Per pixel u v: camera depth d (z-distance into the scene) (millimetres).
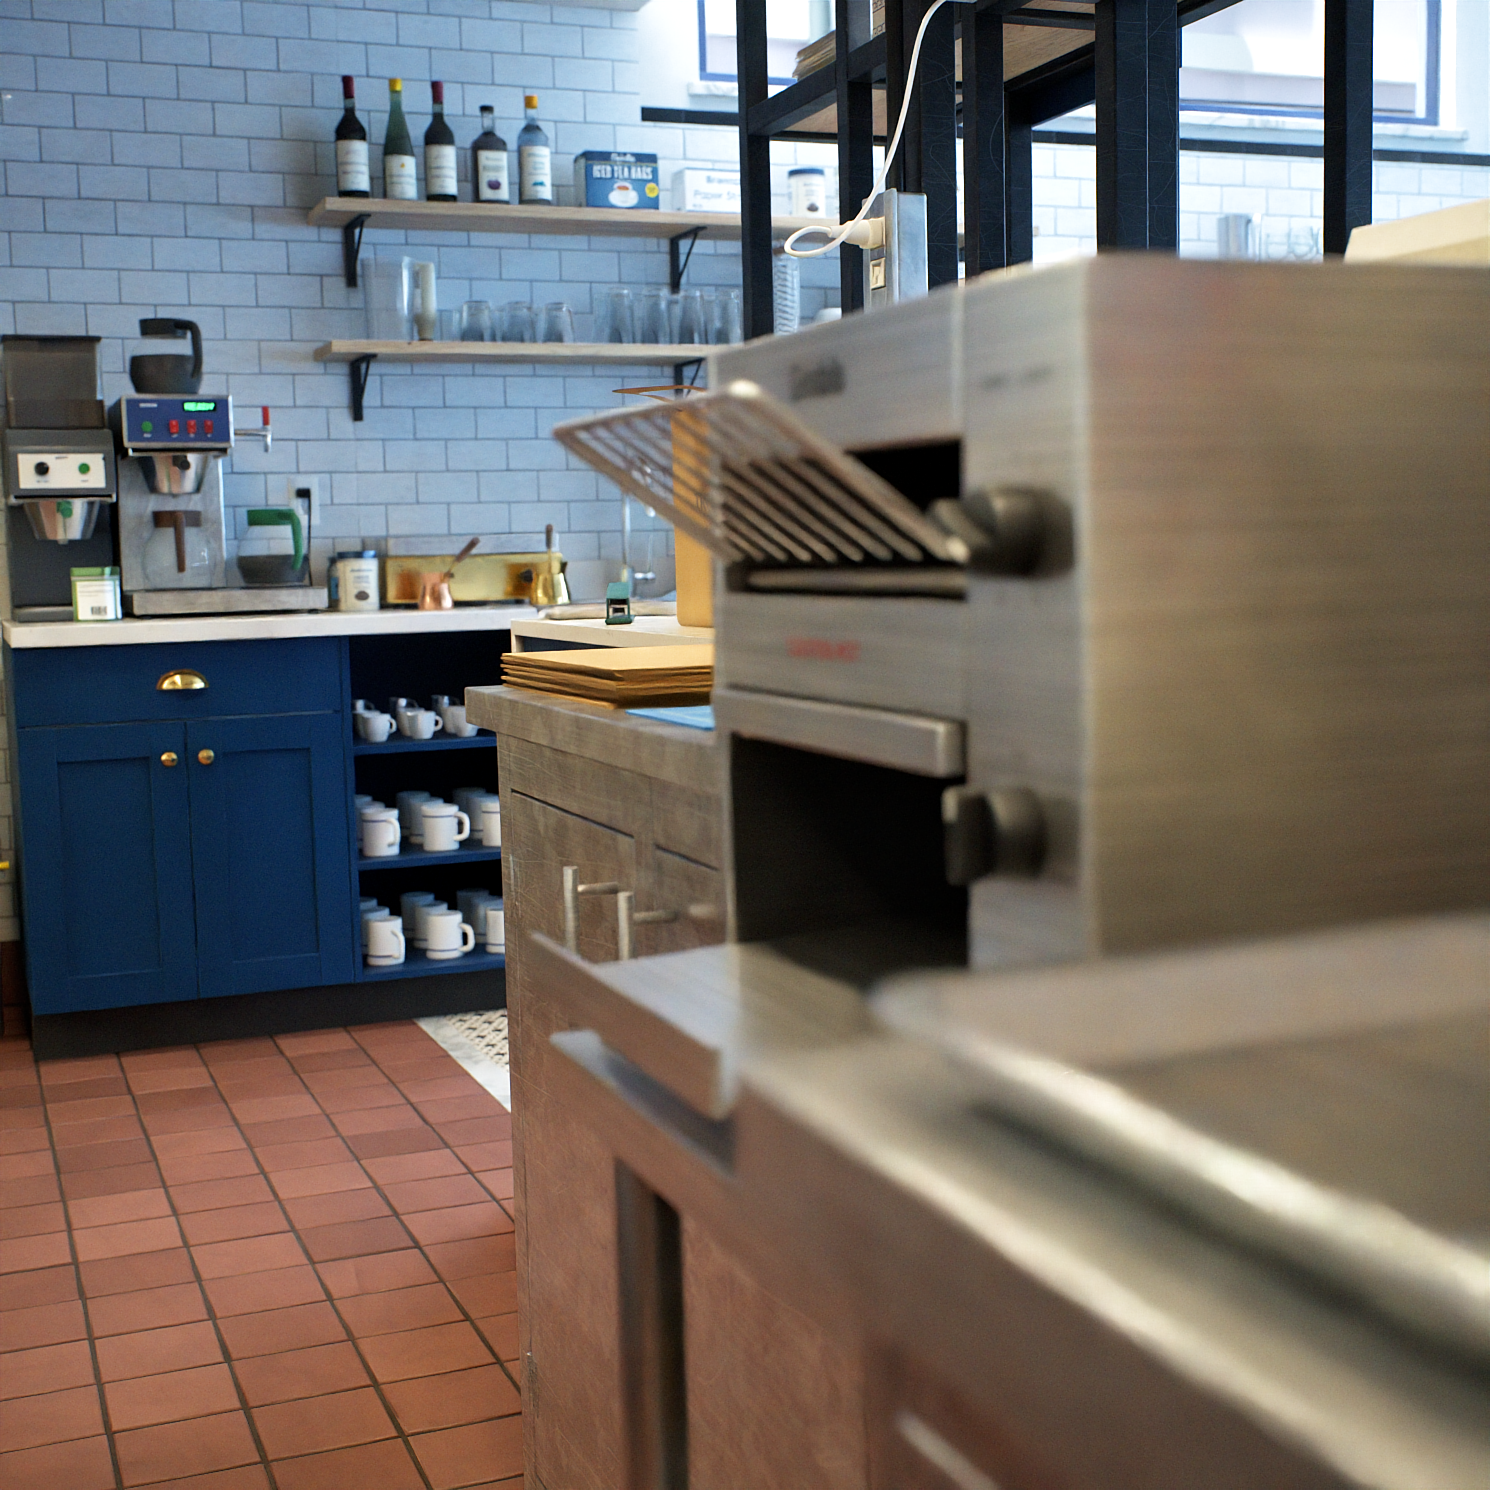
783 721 939
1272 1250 352
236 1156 3508
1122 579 706
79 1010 4160
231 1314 2779
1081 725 708
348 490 4949
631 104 5138
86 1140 3631
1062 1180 406
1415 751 759
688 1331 1518
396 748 4374
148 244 4735
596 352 4899
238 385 4834
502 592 4741
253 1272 2944
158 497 4588
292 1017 4402
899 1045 517
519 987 1922
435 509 5033
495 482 5083
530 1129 1915
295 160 4842
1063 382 705
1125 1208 388
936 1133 440
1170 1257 361
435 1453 2336
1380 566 746
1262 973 509
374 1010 4468
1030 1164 416
